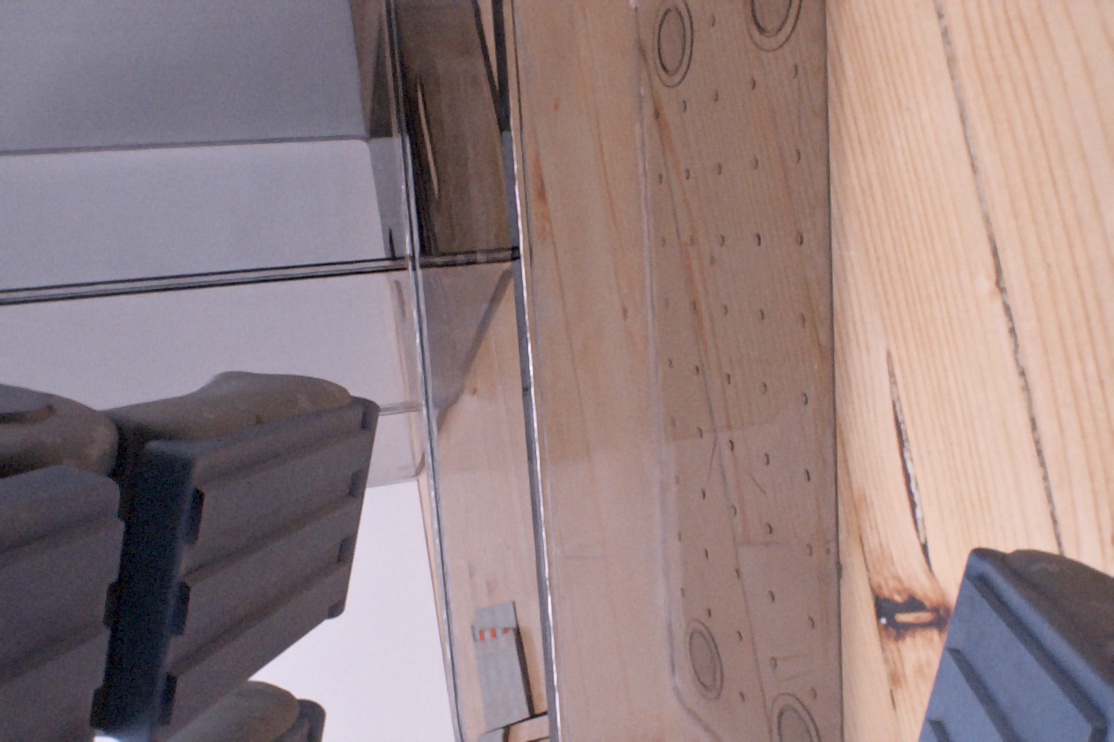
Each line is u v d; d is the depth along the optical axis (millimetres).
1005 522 161
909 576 187
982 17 152
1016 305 152
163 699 58
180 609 57
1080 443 144
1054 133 141
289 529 69
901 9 169
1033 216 147
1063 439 147
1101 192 135
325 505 75
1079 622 57
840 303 198
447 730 772
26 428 50
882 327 185
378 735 757
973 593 69
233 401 66
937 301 170
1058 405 147
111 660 58
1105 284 136
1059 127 140
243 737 76
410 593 781
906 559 187
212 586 59
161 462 55
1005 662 61
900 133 174
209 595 59
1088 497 144
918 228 172
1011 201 151
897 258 179
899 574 190
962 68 157
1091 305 139
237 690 82
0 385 56
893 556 191
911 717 192
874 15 177
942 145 164
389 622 773
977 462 165
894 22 172
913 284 175
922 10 164
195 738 75
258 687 84
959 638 72
